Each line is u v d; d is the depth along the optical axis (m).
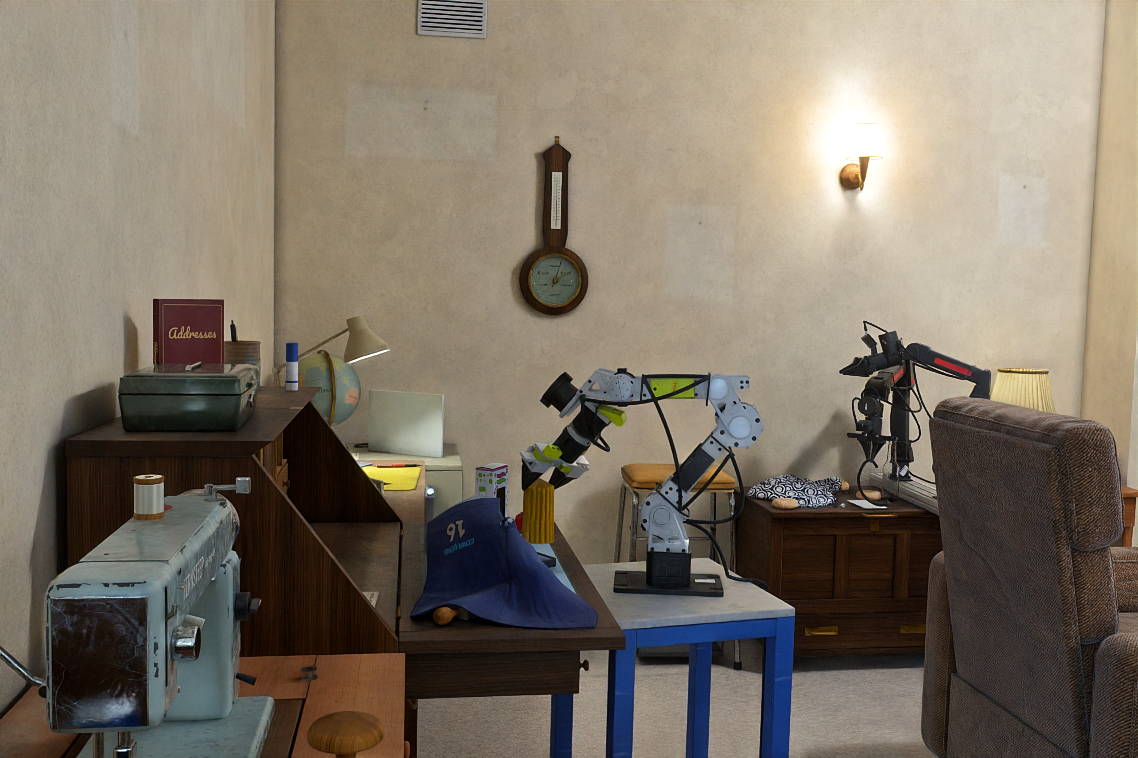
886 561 3.558
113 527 1.425
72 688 0.821
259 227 3.294
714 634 1.899
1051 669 2.266
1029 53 4.030
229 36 2.714
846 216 3.969
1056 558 2.179
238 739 1.090
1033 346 4.130
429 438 3.447
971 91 4.006
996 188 4.053
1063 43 4.048
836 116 3.932
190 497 1.159
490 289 3.784
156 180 1.960
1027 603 2.319
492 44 3.717
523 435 3.845
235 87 2.816
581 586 1.811
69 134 1.460
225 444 1.433
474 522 1.740
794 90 3.899
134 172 1.804
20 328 1.286
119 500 1.424
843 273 3.985
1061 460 2.145
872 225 3.988
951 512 2.600
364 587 1.765
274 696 1.273
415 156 3.707
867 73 3.937
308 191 3.660
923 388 4.072
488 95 3.729
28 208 1.308
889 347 3.539
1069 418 2.217
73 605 0.816
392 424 3.502
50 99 1.382
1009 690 2.459
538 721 3.094
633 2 3.781
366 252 3.707
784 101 3.896
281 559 1.463
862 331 4.015
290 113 3.630
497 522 1.721
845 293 3.993
